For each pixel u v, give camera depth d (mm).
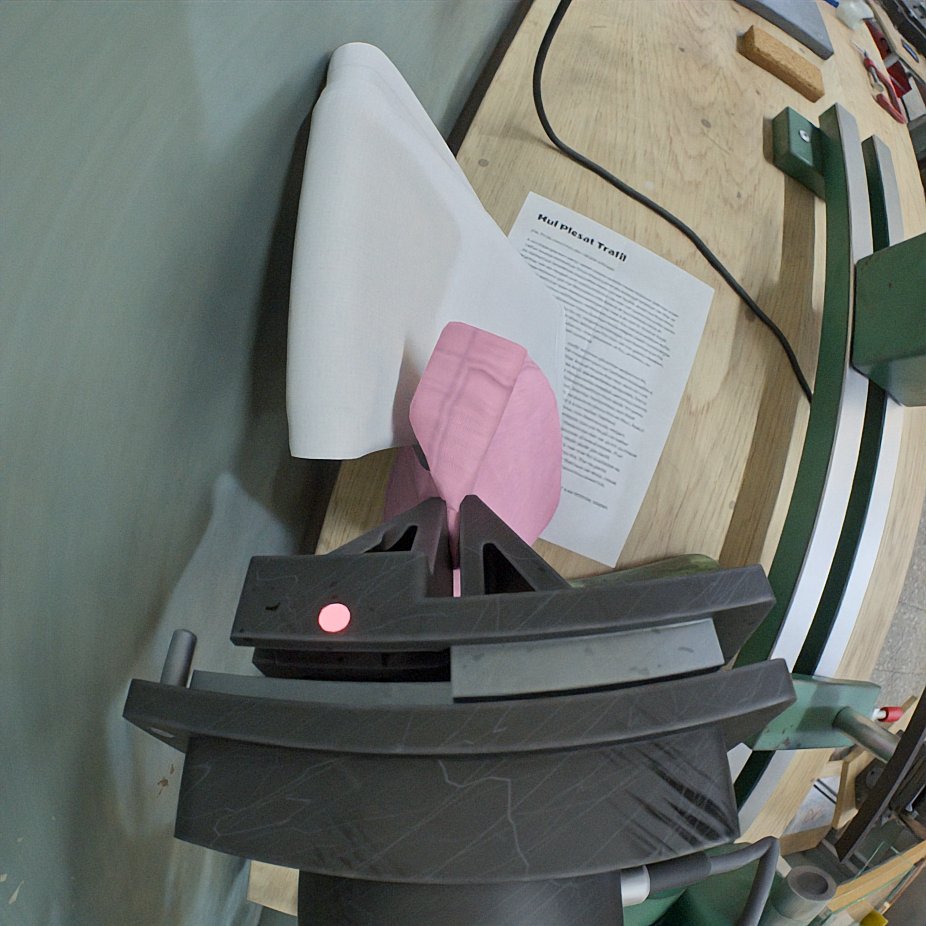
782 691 54
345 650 70
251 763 57
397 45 160
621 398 345
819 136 321
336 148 110
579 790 52
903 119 360
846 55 366
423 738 56
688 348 348
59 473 78
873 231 310
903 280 222
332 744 56
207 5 54
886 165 287
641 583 70
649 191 343
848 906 108
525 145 334
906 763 172
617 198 341
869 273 261
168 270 97
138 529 120
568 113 336
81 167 53
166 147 73
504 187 334
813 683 267
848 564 294
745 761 286
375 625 69
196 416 141
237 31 69
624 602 68
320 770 56
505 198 335
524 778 54
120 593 115
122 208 70
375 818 51
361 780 55
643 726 54
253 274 145
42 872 55
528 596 71
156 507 129
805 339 358
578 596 70
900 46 732
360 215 116
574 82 336
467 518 118
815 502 291
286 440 254
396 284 135
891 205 287
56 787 76
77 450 83
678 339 348
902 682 1369
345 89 109
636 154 342
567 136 337
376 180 119
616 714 56
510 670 65
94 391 84
